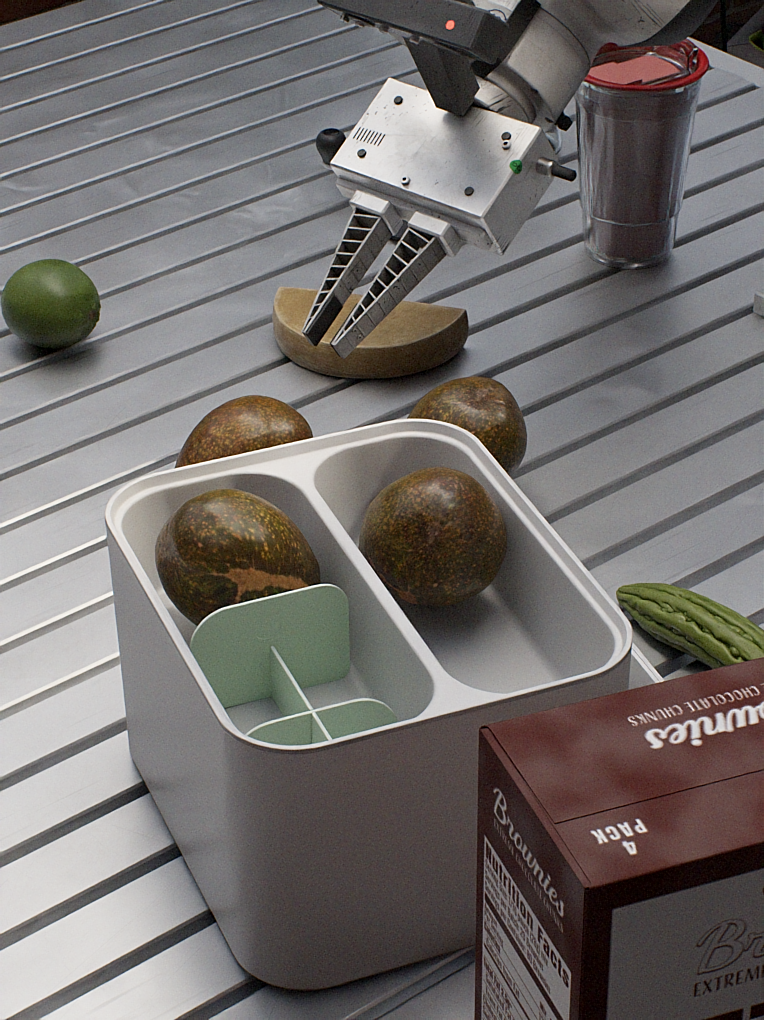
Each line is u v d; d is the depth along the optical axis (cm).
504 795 96.2
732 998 95.7
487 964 102.6
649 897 91.1
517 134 161.1
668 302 183.1
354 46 221.7
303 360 175.2
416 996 125.1
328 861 120.4
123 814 136.6
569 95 165.7
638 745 96.3
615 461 165.5
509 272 187.0
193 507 129.9
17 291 175.1
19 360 177.0
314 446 138.4
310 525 134.9
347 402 171.9
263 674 129.4
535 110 165.2
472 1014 124.0
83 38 223.7
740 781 94.6
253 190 198.6
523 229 192.7
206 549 128.5
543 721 97.6
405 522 130.7
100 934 128.9
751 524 159.2
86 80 216.3
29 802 137.5
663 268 187.3
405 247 162.1
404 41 167.5
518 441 156.9
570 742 96.5
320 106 211.5
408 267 160.8
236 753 117.7
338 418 170.2
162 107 211.6
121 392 173.3
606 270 187.4
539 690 119.7
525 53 162.5
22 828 135.8
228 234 192.5
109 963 127.2
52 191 198.8
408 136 164.3
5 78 217.1
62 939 128.6
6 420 170.6
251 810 119.1
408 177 162.3
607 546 157.3
